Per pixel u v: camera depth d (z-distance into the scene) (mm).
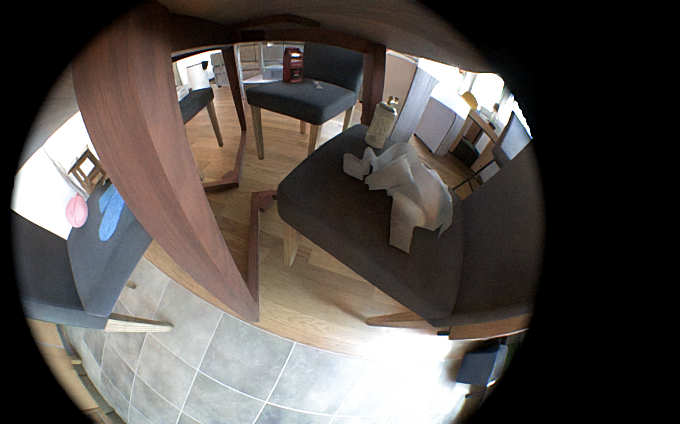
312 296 609
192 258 167
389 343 487
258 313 542
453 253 196
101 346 393
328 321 560
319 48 483
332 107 481
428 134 1050
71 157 701
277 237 727
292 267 665
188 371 444
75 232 225
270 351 511
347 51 424
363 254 221
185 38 63
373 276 238
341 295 605
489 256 115
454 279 175
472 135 855
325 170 279
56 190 375
